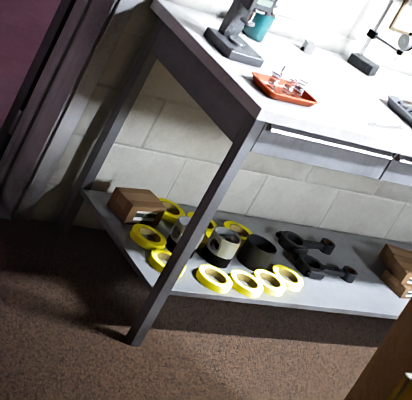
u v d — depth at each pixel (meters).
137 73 3.989
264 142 3.582
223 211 4.678
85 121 4.092
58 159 4.113
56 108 4.037
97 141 4.111
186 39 3.765
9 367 3.408
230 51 3.705
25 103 4.230
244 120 3.550
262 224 4.643
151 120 4.232
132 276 4.222
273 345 4.285
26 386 3.369
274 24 4.250
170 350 3.913
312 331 4.532
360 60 4.391
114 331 3.848
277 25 4.259
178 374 3.810
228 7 4.106
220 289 3.960
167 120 4.267
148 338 3.912
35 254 4.028
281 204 4.816
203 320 4.195
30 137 4.136
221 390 3.852
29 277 3.882
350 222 5.094
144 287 4.195
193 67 3.768
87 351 3.672
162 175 4.409
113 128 4.067
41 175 4.118
